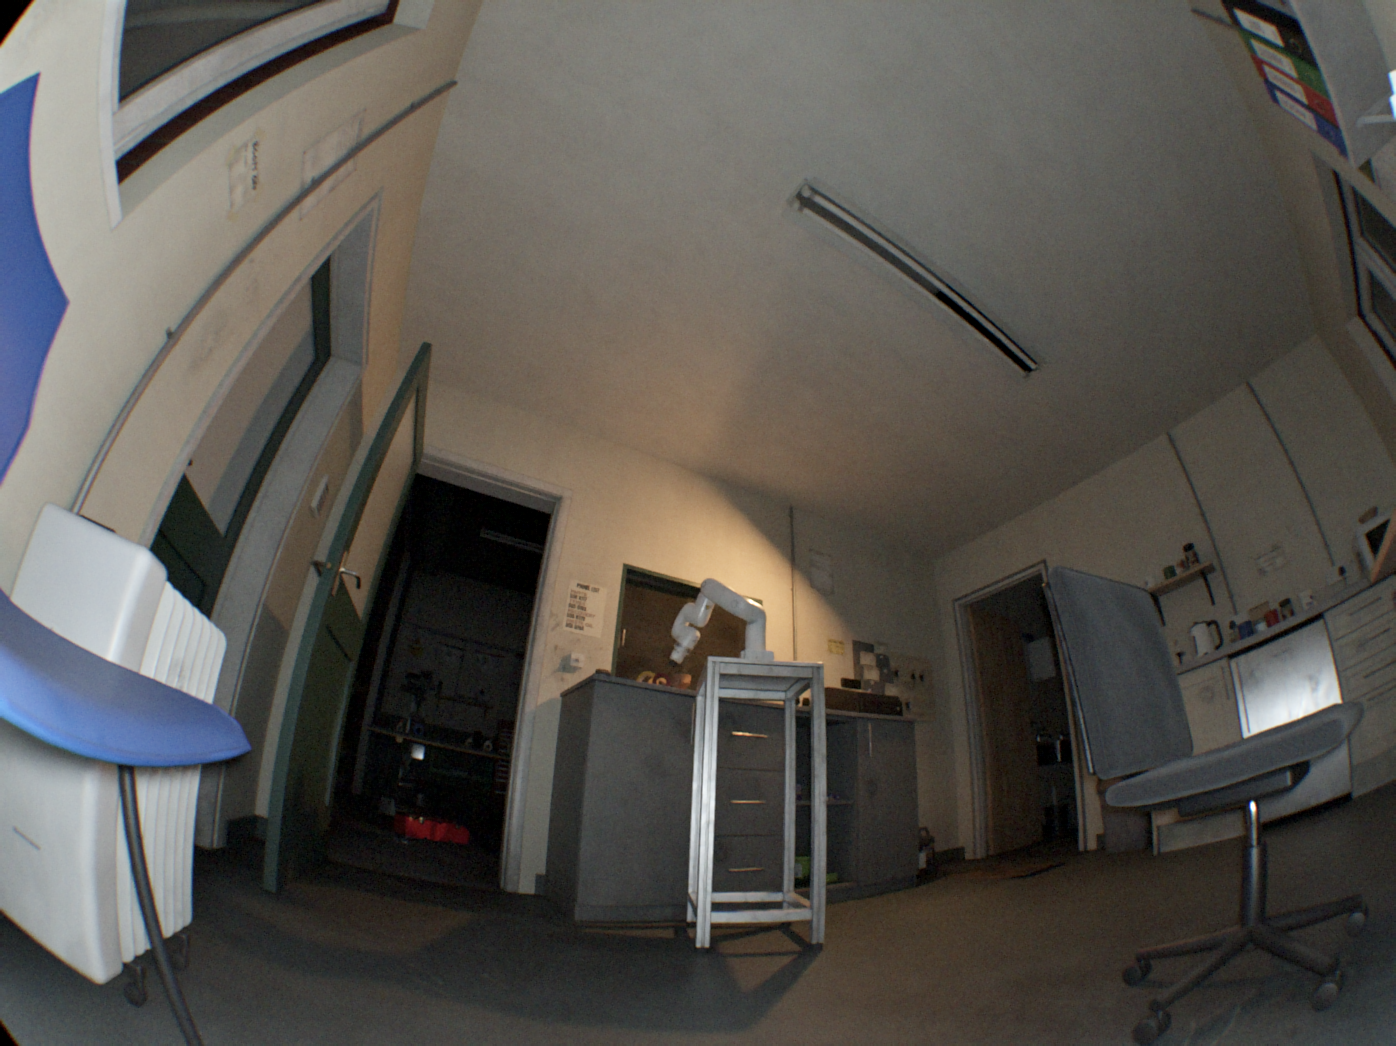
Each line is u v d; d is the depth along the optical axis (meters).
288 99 0.534
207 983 0.314
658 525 3.027
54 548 0.264
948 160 1.518
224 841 1.028
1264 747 0.407
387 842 2.293
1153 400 2.421
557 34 1.155
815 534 3.678
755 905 1.858
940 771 3.380
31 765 0.161
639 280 2.112
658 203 1.784
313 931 0.740
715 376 2.619
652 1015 0.766
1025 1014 0.591
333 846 1.731
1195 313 1.829
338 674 1.622
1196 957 0.518
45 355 0.212
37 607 0.229
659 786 1.877
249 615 1.313
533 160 1.587
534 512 6.544
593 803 1.723
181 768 0.440
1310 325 1.573
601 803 1.738
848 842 2.256
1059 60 1.048
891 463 3.183
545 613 2.467
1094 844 2.321
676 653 2.177
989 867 2.499
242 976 0.399
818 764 1.589
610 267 2.050
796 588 3.375
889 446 3.040
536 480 2.734
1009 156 1.446
